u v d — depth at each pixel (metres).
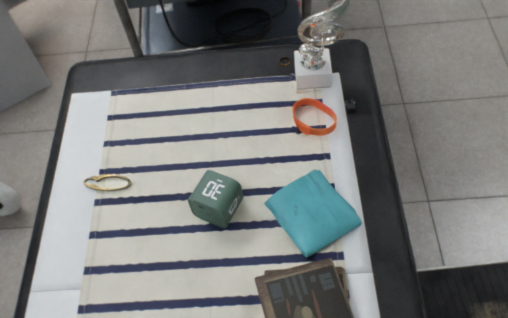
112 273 0.772
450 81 1.897
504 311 1.211
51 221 0.831
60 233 0.817
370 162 0.841
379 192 0.809
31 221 1.721
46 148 1.885
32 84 2.003
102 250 0.794
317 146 0.866
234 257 0.769
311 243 0.749
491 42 1.984
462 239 1.559
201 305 0.733
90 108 0.956
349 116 0.896
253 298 0.732
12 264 1.640
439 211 1.616
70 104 0.966
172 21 1.547
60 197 0.854
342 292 0.694
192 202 0.771
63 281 0.772
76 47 2.166
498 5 2.091
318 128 0.886
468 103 1.835
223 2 1.574
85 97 0.972
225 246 0.780
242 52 1.004
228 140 0.888
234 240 0.784
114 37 2.180
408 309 0.707
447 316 1.215
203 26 1.523
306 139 0.875
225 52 1.010
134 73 0.996
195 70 0.987
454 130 1.777
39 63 2.133
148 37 1.517
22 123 1.961
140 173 0.866
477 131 1.767
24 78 1.965
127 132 0.916
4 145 1.909
